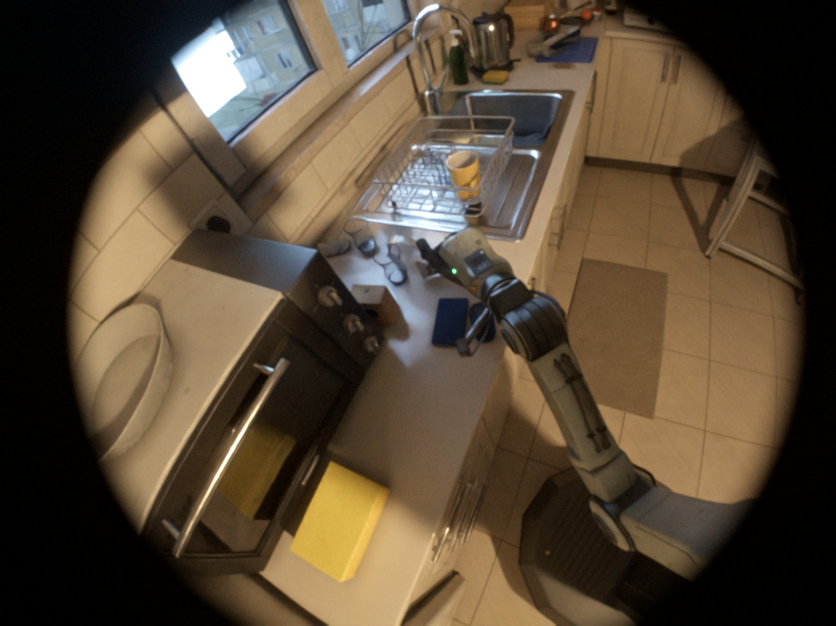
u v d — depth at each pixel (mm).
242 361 374
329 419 558
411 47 1114
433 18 1195
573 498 975
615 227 1828
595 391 1374
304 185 844
